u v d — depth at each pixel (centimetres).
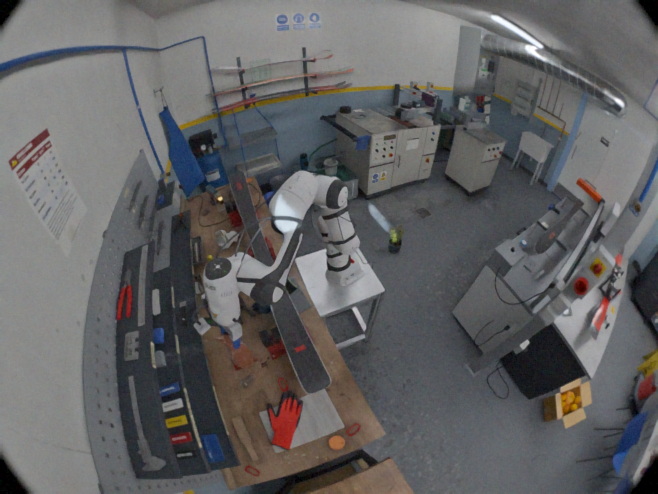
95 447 18.0
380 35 239.6
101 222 56.4
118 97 74.6
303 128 299.0
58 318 27.1
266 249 118.7
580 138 239.4
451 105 368.1
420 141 279.2
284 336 87.9
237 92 230.3
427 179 335.8
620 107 100.4
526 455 96.9
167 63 169.0
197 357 77.6
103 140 61.9
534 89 275.3
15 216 18.2
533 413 122.0
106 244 55.3
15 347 11.6
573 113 230.1
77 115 42.1
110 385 34.3
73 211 41.3
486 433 122.8
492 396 143.5
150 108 127.1
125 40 72.8
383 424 142.2
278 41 206.5
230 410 80.3
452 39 269.3
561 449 84.9
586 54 96.8
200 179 205.7
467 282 222.8
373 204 308.7
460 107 354.5
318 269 141.9
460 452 117.0
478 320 165.1
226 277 53.7
